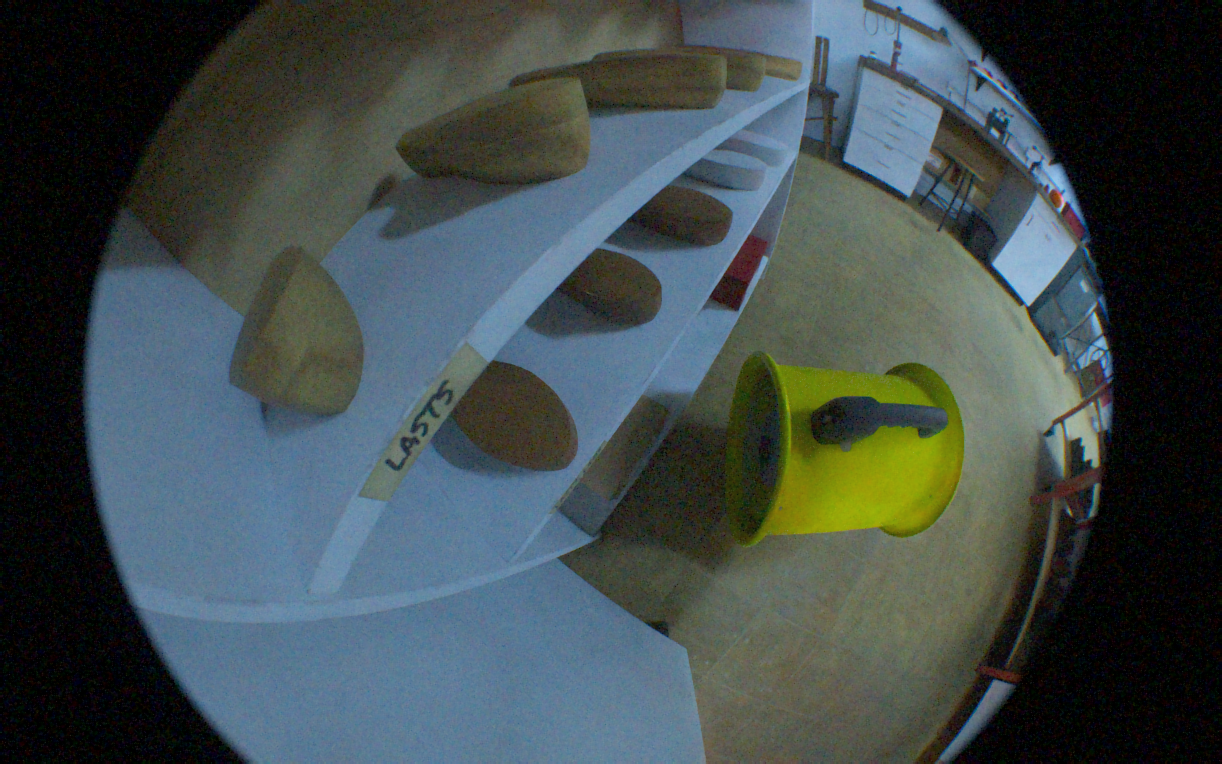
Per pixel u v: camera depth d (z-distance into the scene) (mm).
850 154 1010
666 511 679
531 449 228
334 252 190
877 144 796
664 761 118
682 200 324
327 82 80
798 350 770
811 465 317
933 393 294
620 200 114
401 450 87
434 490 270
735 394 609
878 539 490
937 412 218
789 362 762
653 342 305
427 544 177
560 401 242
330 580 72
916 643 267
